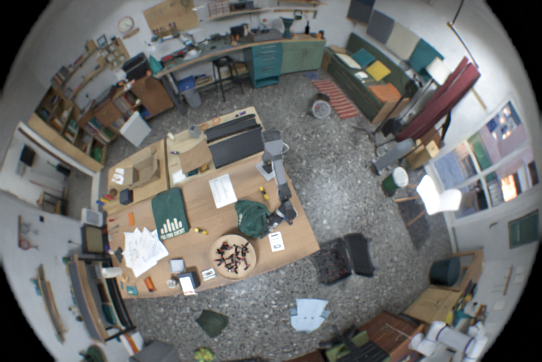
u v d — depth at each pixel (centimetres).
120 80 156.0
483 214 85.5
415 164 188.6
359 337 88.4
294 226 98.8
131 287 77.6
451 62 79.0
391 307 126.0
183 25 140.9
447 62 85.9
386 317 109.6
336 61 232.8
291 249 93.6
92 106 139.5
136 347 89.0
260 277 153.2
